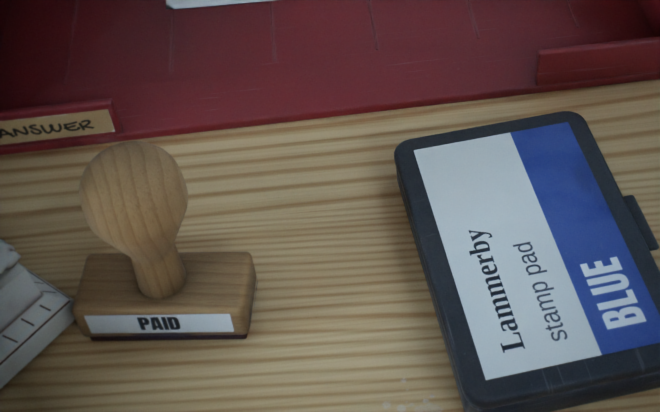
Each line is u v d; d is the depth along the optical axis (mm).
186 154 365
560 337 288
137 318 298
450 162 336
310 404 294
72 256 334
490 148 340
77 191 354
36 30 410
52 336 309
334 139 368
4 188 356
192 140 369
